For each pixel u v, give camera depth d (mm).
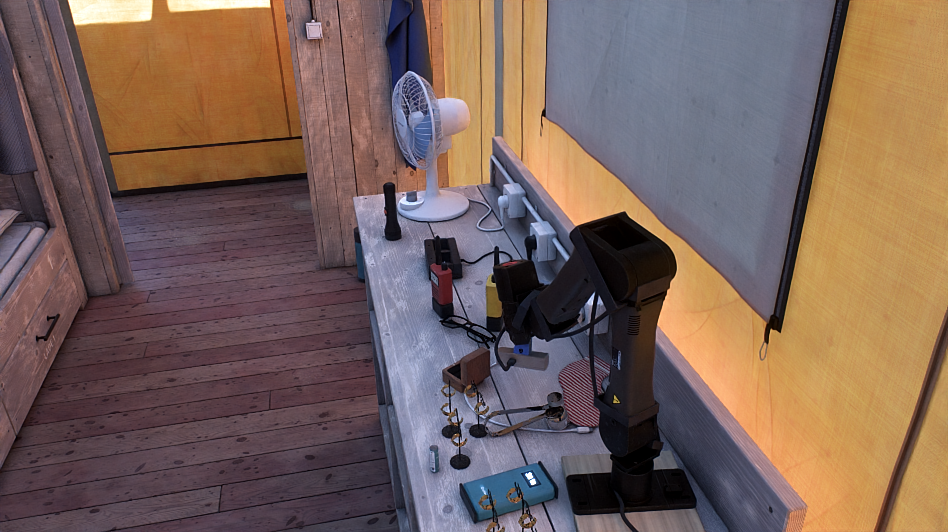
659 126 1363
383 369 1929
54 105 3091
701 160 1227
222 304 3416
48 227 3267
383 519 2251
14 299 2692
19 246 2975
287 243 3976
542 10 1977
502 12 2369
